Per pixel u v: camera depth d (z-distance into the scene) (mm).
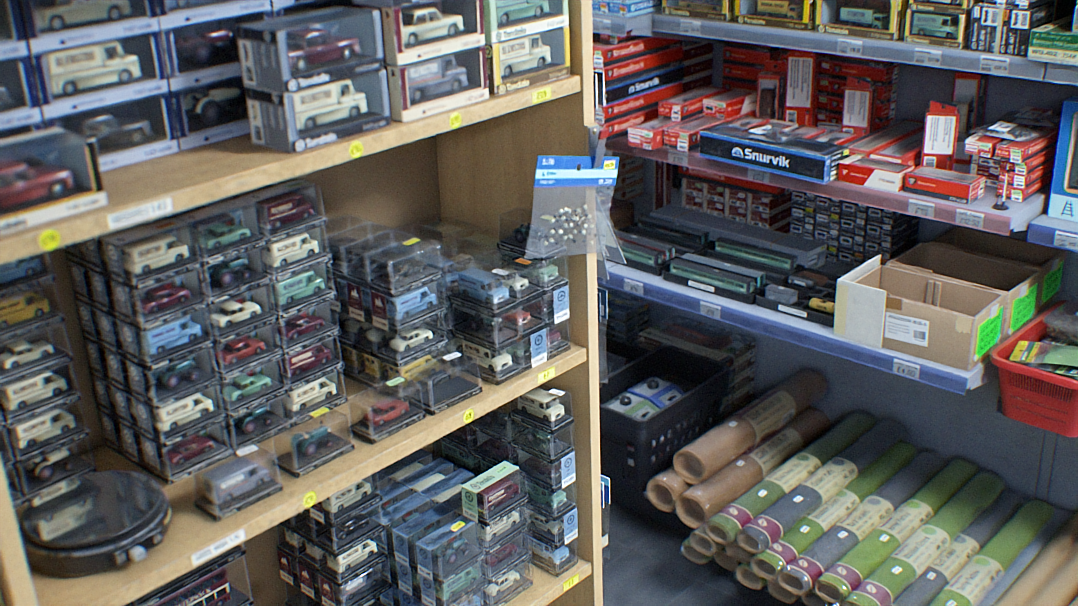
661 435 3230
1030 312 2745
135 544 1180
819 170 2738
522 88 1407
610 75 3062
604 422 3213
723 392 3385
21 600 1071
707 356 3513
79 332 1350
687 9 2981
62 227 1016
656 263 3127
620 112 3128
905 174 2651
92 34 1112
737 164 2898
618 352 3663
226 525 1245
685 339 3623
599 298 1619
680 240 3285
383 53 1269
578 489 1713
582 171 1486
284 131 1184
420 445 1413
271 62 1162
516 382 1520
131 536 1184
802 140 2840
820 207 3141
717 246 3198
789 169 2795
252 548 1618
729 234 3232
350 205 1596
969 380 2552
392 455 1382
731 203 3333
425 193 1691
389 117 1268
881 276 2808
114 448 1392
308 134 1197
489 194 1641
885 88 2999
